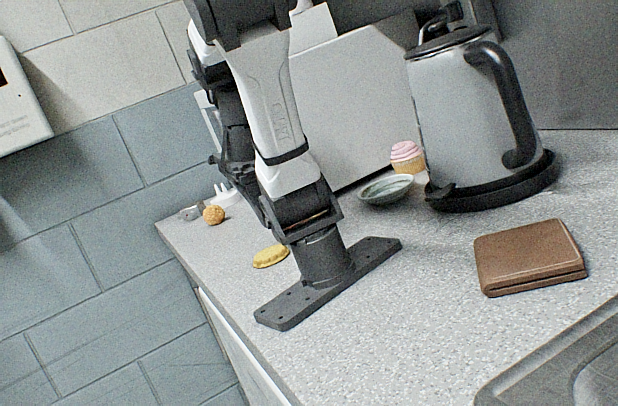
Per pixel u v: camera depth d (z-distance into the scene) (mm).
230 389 1552
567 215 635
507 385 409
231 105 766
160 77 1416
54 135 1339
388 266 678
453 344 485
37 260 1348
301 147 610
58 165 1347
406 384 457
